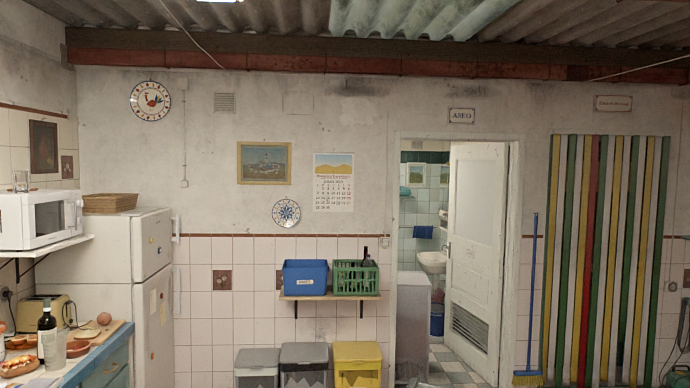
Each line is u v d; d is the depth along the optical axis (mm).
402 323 3524
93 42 2849
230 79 3051
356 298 2942
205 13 2673
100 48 2850
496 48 3051
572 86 3240
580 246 3326
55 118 2740
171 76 3020
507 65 3059
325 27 2972
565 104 3248
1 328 1978
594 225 3461
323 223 3185
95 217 2494
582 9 2473
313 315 3237
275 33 3048
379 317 3277
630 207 3330
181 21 2797
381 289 3260
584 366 3417
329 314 3246
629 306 3405
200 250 3135
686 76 3165
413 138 3194
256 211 3141
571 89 3241
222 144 3084
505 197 3422
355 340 3278
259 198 3135
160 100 3022
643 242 3362
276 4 2386
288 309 3219
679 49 3278
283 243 3176
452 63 3029
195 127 3060
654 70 3143
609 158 3291
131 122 3025
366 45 2982
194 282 3151
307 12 2521
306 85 3094
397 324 3527
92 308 2536
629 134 3276
